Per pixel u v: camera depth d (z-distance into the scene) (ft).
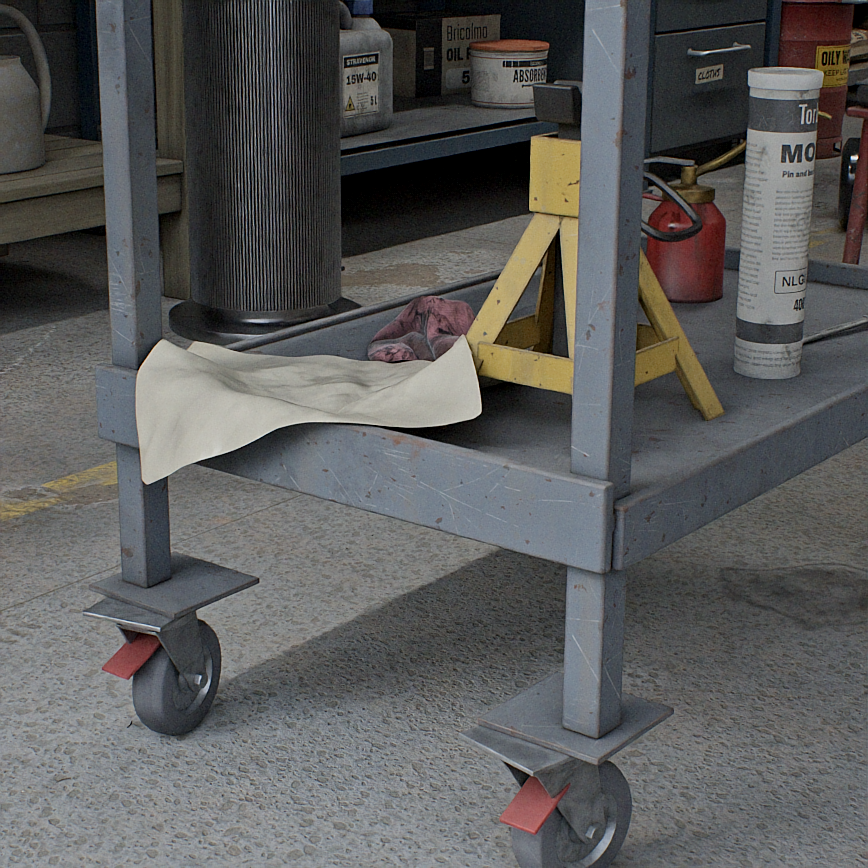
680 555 6.371
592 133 3.680
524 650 5.582
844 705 5.227
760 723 5.112
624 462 3.898
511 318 5.552
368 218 12.545
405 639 5.656
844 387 4.828
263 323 9.266
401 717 5.134
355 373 4.881
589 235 3.741
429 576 6.165
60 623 5.759
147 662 4.866
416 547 6.429
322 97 9.025
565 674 4.048
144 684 4.859
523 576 6.170
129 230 4.586
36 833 4.502
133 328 4.661
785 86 4.666
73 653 5.539
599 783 4.176
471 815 4.602
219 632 5.699
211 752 4.922
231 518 6.705
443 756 4.909
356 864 4.371
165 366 4.639
